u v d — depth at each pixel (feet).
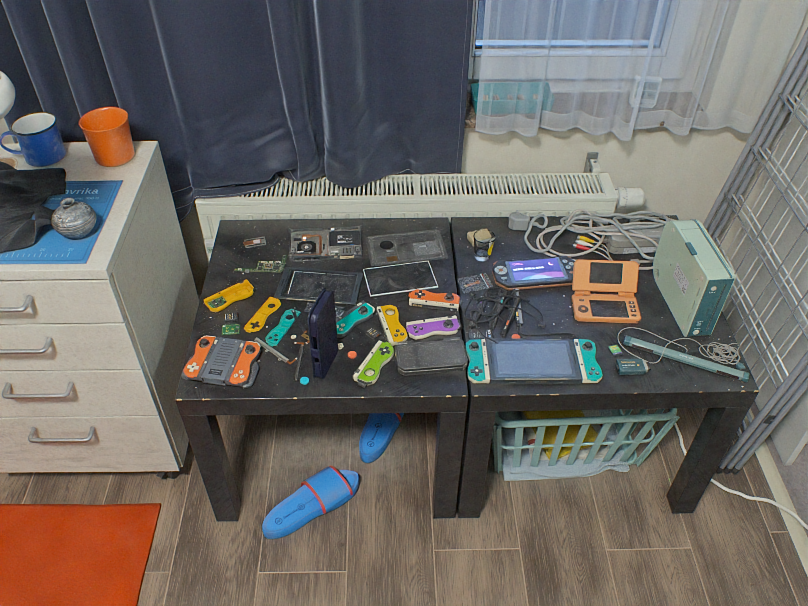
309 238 5.587
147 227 4.842
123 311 4.399
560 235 5.630
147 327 4.819
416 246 5.528
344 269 5.351
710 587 5.146
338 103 5.203
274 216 5.786
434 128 5.609
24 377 4.748
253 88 5.295
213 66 5.042
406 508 5.610
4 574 5.197
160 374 5.082
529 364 4.633
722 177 6.181
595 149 5.972
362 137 5.540
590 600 5.086
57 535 5.417
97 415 5.039
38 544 5.366
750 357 6.409
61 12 4.733
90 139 4.692
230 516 5.471
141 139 5.357
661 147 5.967
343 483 5.581
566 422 5.247
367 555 5.334
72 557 5.295
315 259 5.413
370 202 5.704
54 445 5.279
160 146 5.505
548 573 5.231
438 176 5.926
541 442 5.493
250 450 5.992
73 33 4.864
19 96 5.222
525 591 5.137
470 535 5.447
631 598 5.094
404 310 5.045
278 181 5.840
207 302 5.061
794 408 5.706
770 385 6.071
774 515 5.548
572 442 5.915
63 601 5.059
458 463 5.026
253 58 5.172
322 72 5.121
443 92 5.407
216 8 4.798
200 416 4.614
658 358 4.725
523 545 5.387
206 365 4.586
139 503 5.638
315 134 5.637
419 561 5.300
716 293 4.579
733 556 5.312
